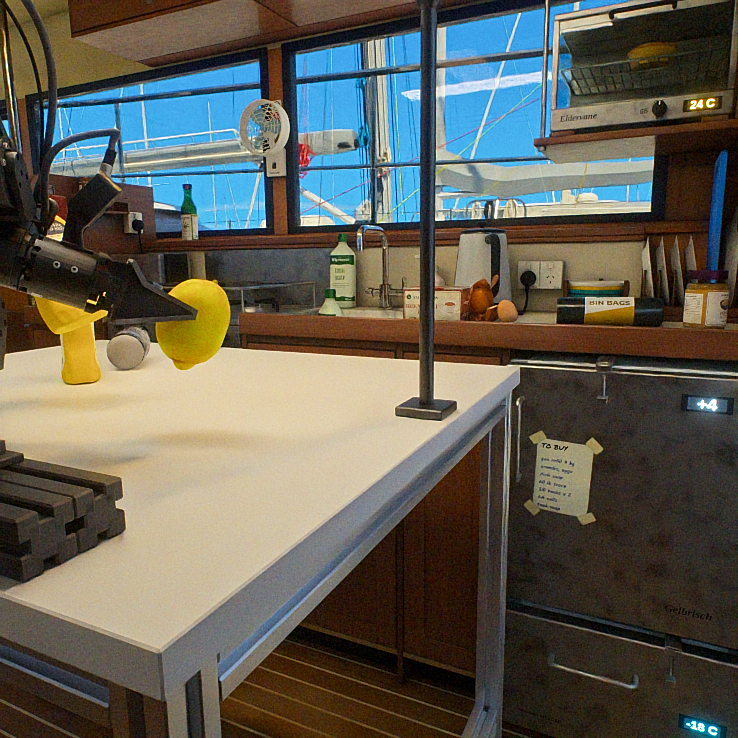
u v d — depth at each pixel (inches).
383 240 69.03
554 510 47.45
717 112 48.58
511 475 48.61
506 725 53.96
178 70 85.84
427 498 54.62
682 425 42.44
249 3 66.23
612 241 61.47
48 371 41.82
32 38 94.57
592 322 50.77
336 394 33.56
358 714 55.49
